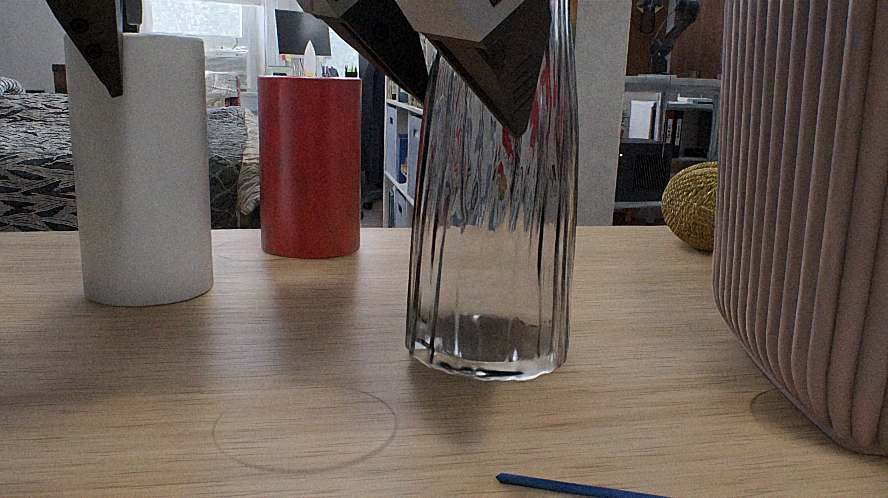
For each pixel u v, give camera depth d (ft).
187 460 0.813
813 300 0.866
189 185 1.327
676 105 14.390
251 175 6.379
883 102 0.740
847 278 0.805
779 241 0.932
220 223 6.457
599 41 5.854
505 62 0.785
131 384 1.001
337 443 0.864
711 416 0.963
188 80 1.289
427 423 0.921
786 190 0.911
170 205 1.302
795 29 0.867
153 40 1.223
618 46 5.894
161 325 1.233
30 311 1.276
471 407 0.970
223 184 6.384
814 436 0.914
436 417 0.938
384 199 11.779
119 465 0.797
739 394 1.034
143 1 13.924
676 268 1.720
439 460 0.834
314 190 1.654
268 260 1.668
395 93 11.008
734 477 0.814
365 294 1.443
